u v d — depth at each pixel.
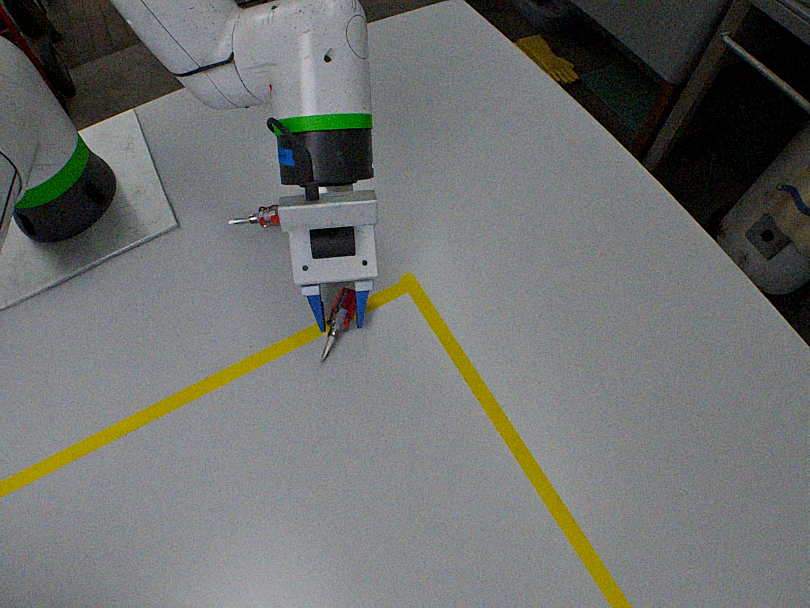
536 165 0.726
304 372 0.568
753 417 0.555
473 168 0.719
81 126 1.858
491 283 0.630
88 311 0.595
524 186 0.706
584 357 0.587
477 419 0.549
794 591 0.464
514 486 0.516
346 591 0.463
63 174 0.578
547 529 0.496
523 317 0.609
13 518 0.475
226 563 0.470
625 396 0.565
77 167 0.596
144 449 0.519
